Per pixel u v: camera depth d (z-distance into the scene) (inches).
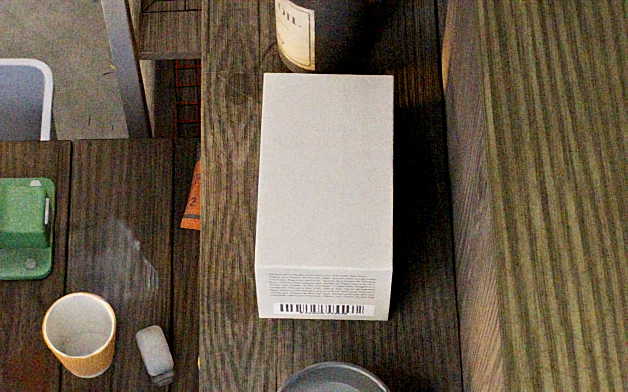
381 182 58.84
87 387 96.13
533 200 43.69
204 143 64.56
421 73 66.05
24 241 98.73
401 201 63.37
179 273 99.56
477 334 54.81
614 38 46.07
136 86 108.53
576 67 45.62
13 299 98.76
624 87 45.32
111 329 94.98
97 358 93.20
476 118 53.55
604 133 44.64
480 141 52.54
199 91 123.00
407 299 61.46
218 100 65.47
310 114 60.12
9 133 132.16
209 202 63.35
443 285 61.72
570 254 42.96
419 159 64.23
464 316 59.06
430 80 65.90
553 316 42.14
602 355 41.64
